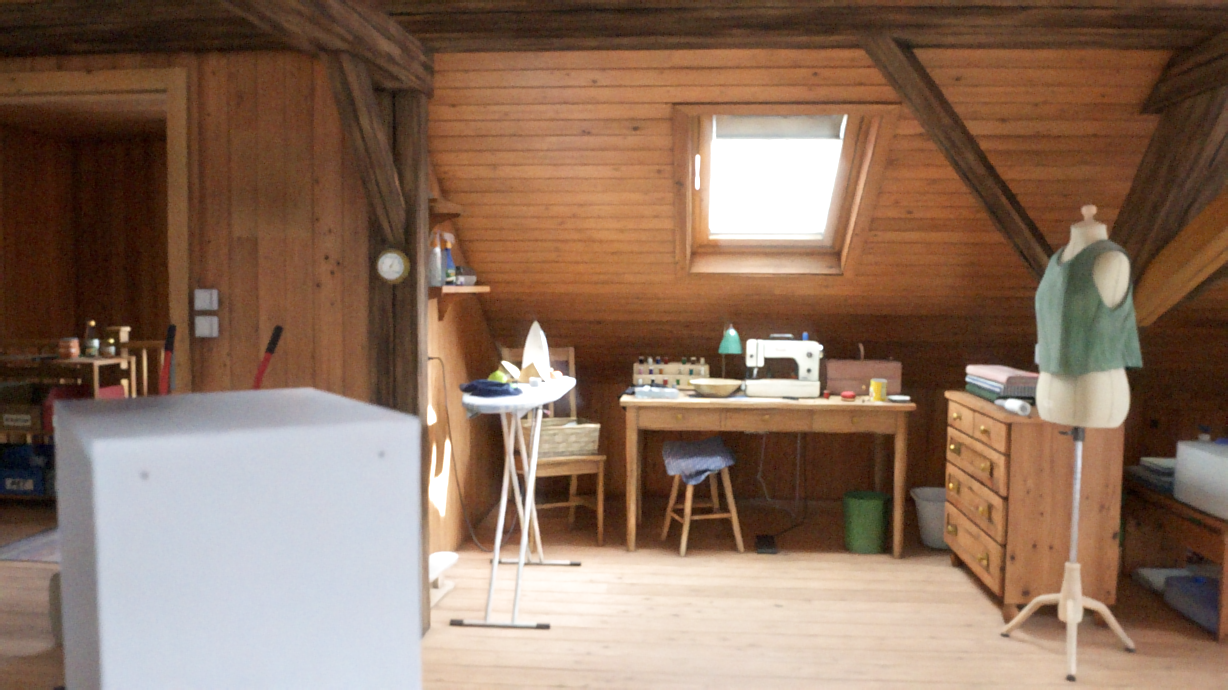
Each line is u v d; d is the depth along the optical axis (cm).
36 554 461.7
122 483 183.3
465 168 434.3
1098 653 348.5
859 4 334.2
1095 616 377.6
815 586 430.1
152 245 683.2
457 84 388.3
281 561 201.3
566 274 505.5
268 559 199.7
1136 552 441.2
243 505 196.3
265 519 199.0
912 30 332.9
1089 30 328.2
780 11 336.2
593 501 599.0
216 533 193.6
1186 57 342.1
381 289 353.9
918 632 371.8
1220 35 318.6
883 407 467.2
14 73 363.8
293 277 360.9
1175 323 515.2
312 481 204.1
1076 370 327.9
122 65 361.7
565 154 422.6
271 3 241.0
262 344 363.6
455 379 481.7
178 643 190.4
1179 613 391.4
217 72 358.8
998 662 341.0
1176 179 351.5
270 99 357.7
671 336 556.1
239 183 360.5
